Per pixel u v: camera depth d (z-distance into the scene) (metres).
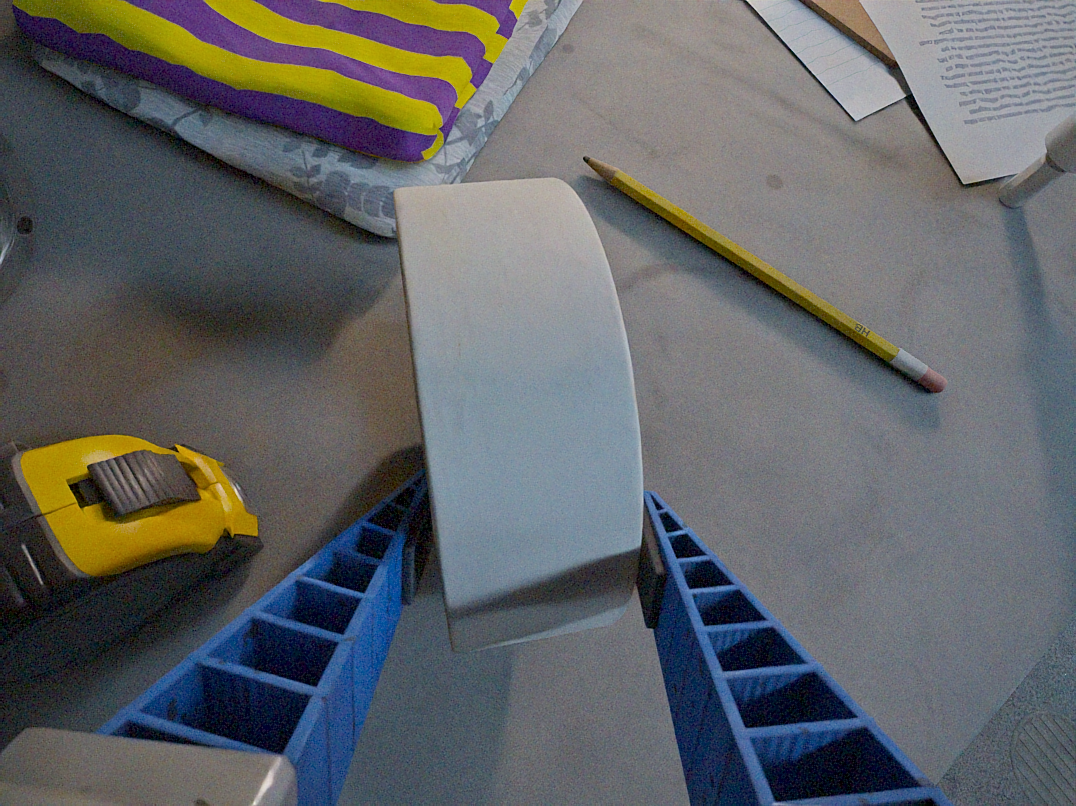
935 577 0.218
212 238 0.228
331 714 0.071
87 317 0.212
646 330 0.236
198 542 0.156
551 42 0.273
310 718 0.065
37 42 0.225
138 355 0.210
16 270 0.210
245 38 0.230
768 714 0.081
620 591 0.120
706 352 0.236
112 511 0.138
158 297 0.218
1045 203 0.285
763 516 0.218
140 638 0.182
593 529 0.108
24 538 0.127
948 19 0.313
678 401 0.228
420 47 0.240
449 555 0.104
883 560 0.218
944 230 0.271
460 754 0.182
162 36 0.216
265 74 0.218
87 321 0.212
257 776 0.054
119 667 0.179
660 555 0.111
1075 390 0.252
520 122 0.262
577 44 0.281
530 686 0.191
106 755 0.054
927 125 0.292
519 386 0.102
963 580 0.219
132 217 0.226
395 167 0.231
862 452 0.231
